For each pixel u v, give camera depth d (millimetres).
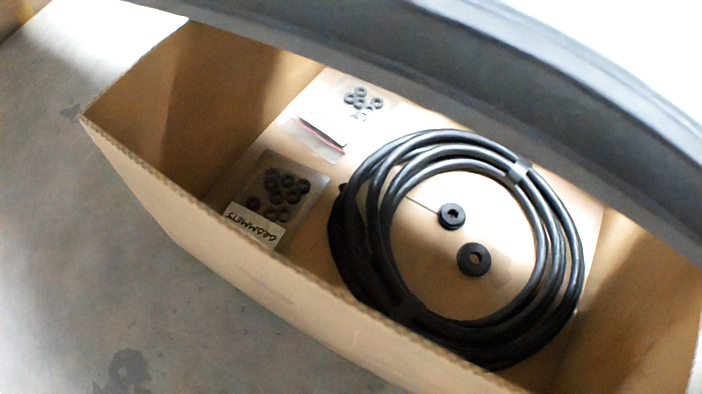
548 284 379
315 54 254
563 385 317
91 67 563
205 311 384
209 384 348
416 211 445
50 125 500
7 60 597
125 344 359
